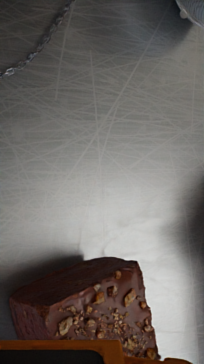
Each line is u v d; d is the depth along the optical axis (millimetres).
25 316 213
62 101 245
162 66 283
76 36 251
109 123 261
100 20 260
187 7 270
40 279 234
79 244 249
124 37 268
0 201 226
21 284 230
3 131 228
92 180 254
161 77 282
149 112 276
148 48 277
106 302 218
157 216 277
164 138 282
